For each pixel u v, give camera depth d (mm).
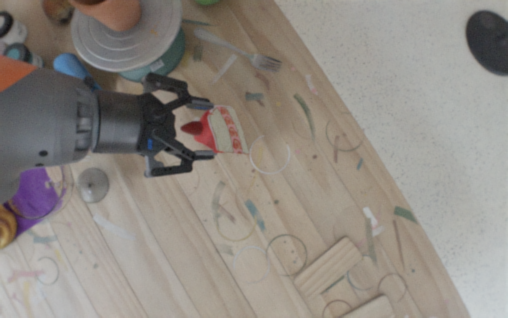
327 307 505
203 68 555
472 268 1240
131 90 550
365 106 1326
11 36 524
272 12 568
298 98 548
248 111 545
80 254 515
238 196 527
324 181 530
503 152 1302
